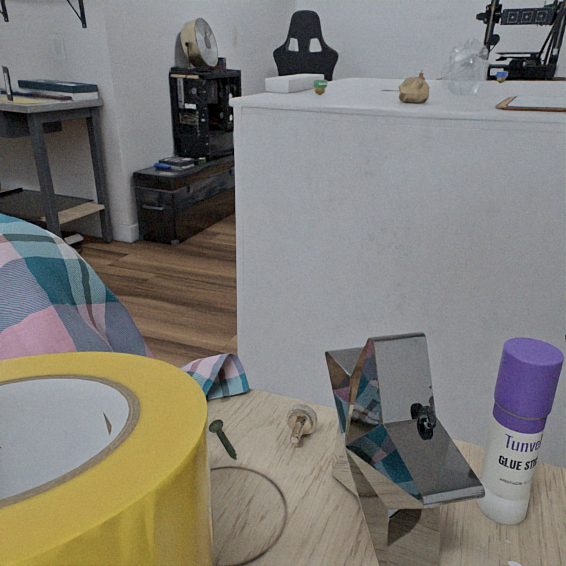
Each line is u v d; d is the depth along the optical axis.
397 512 0.249
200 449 0.179
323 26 4.760
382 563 0.257
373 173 1.179
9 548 0.135
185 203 3.056
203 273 2.684
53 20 2.737
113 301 0.365
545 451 1.277
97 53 2.717
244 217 1.327
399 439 0.236
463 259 1.179
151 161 3.137
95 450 0.228
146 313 2.269
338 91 1.502
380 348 0.246
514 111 1.074
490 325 1.212
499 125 1.066
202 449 0.181
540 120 1.040
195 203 3.161
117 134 2.844
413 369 0.249
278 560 0.268
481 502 0.300
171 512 0.162
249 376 1.503
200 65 3.213
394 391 0.246
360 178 1.192
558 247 1.107
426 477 0.221
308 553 0.272
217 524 0.287
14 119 2.526
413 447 0.233
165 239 3.042
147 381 0.217
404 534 0.253
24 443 0.227
